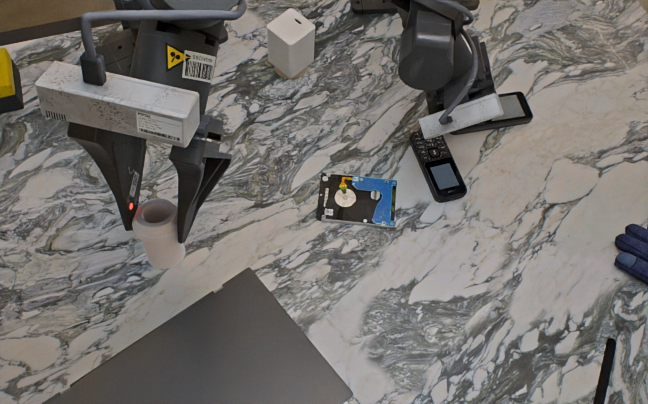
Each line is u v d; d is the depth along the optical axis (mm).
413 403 722
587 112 918
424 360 745
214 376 690
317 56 951
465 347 753
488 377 738
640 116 917
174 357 707
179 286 778
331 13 991
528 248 815
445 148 864
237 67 937
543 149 886
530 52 967
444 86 767
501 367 744
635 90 939
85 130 418
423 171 852
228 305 740
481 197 848
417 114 907
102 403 682
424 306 775
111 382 696
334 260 800
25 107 893
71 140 870
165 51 433
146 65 436
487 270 800
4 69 855
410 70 678
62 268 784
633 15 1008
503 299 782
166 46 433
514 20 996
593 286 794
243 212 827
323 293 779
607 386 736
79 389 694
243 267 792
